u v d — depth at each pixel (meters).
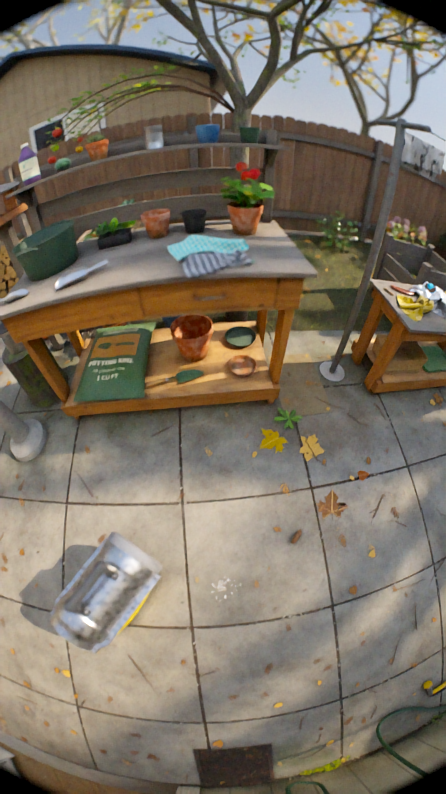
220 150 2.224
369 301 2.212
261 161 2.361
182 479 1.300
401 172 2.216
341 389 1.605
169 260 0.870
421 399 1.549
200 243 0.904
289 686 0.667
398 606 0.836
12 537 1.048
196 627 0.877
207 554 1.082
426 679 0.507
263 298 0.926
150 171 2.357
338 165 2.324
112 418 1.507
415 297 1.248
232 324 1.658
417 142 0.561
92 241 1.092
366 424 1.453
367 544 1.058
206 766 0.334
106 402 1.329
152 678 0.700
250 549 1.092
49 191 2.223
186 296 0.892
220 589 0.984
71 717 0.455
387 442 1.376
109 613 0.668
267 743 0.444
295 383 1.632
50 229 0.915
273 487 1.265
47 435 1.436
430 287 1.192
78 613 0.586
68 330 0.930
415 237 3.050
